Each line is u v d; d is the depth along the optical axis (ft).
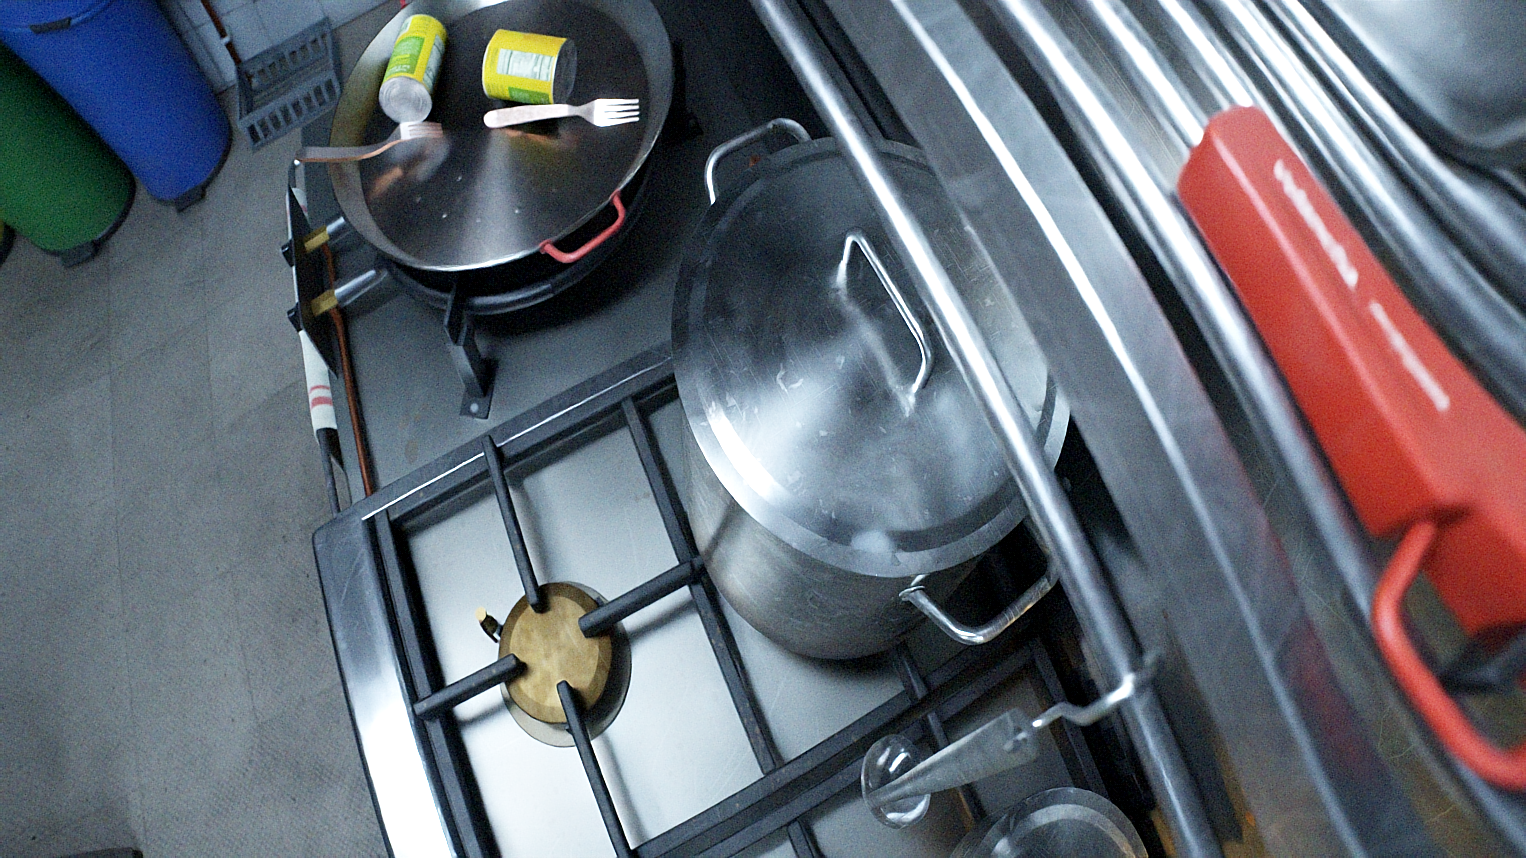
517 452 2.562
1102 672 2.193
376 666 2.293
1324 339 0.500
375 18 7.162
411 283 2.952
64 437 5.343
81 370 5.573
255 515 5.249
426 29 2.945
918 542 1.575
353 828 4.549
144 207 6.225
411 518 2.505
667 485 2.744
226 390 5.594
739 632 2.582
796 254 1.770
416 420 3.126
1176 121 0.674
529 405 3.179
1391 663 0.438
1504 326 0.607
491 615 2.505
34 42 4.788
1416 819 0.438
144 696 4.680
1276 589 0.494
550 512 2.685
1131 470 0.581
